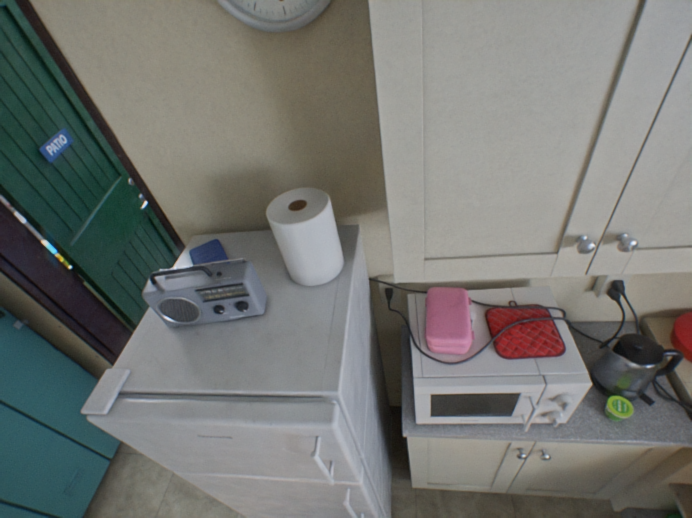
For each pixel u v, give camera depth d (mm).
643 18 464
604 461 1266
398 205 706
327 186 1043
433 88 555
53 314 1678
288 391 723
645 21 466
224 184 1071
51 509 1723
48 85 1773
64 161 1793
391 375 1804
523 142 602
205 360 808
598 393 1173
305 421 678
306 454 788
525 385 961
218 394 757
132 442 844
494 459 1353
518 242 755
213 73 849
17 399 1597
